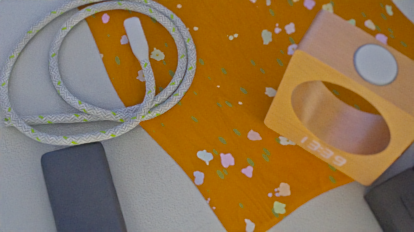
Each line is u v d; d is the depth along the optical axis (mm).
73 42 579
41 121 539
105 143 537
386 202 485
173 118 545
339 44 428
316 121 508
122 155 532
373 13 592
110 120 546
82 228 486
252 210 511
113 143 537
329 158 518
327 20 437
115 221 489
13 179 524
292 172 524
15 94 557
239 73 564
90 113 535
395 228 479
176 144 535
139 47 561
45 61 571
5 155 533
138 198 517
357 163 496
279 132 535
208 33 581
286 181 521
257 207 512
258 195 516
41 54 574
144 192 519
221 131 540
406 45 577
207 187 519
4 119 538
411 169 496
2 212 512
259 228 504
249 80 561
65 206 494
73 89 559
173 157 530
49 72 566
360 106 550
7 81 556
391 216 480
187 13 591
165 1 597
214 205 513
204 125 542
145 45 562
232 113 547
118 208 495
